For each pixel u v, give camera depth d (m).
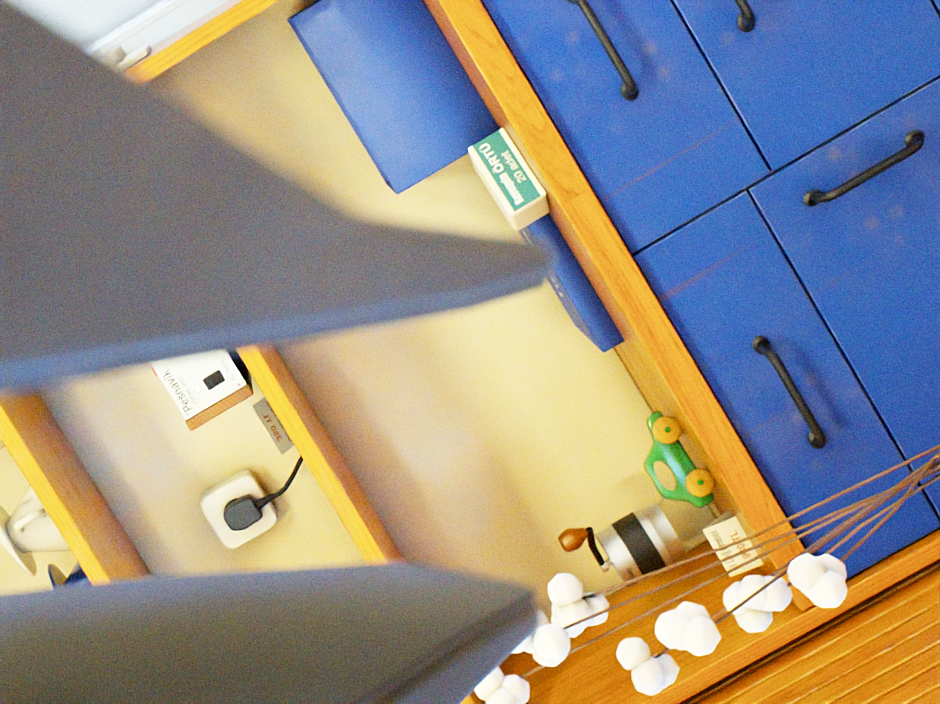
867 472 2.543
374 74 2.658
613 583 2.946
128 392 2.946
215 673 0.144
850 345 2.524
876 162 2.494
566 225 2.561
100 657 0.148
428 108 2.657
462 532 2.948
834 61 2.482
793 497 2.552
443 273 0.141
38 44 0.105
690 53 2.489
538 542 2.944
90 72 0.109
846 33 2.477
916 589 2.532
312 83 2.877
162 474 2.959
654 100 2.498
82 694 0.141
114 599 0.158
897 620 2.487
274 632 0.151
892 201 2.499
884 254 2.508
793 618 2.554
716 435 2.528
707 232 2.515
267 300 0.124
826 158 2.497
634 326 2.517
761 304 2.523
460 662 0.149
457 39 2.520
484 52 2.484
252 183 0.122
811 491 2.549
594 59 2.496
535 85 2.503
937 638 2.393
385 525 2.952
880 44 2.476
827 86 2.486
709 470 2.623
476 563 2.952
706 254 2.519
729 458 2.531
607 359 2.905
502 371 2.915
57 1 6.623
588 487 2.930
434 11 2.589
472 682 0.150
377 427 2.934
